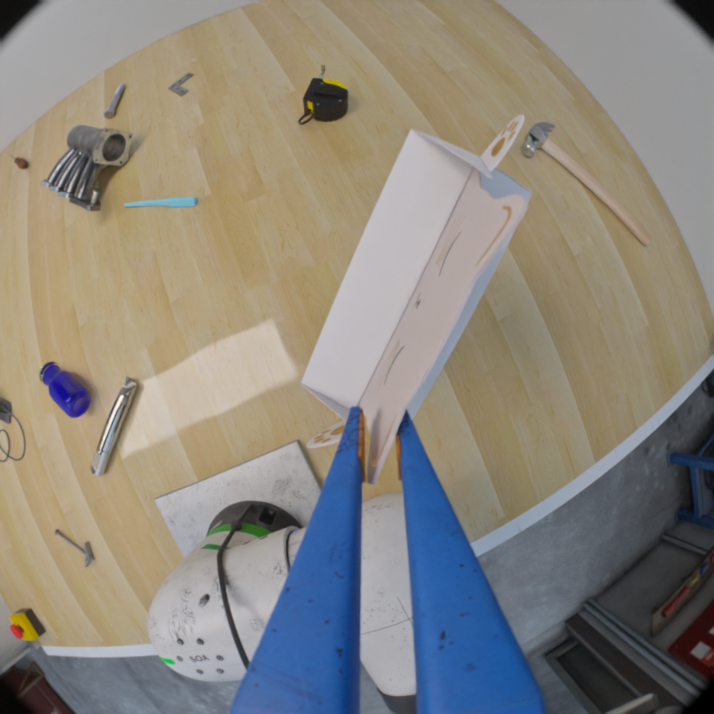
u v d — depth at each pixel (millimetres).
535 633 1244
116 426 459
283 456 473
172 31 546
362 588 229
